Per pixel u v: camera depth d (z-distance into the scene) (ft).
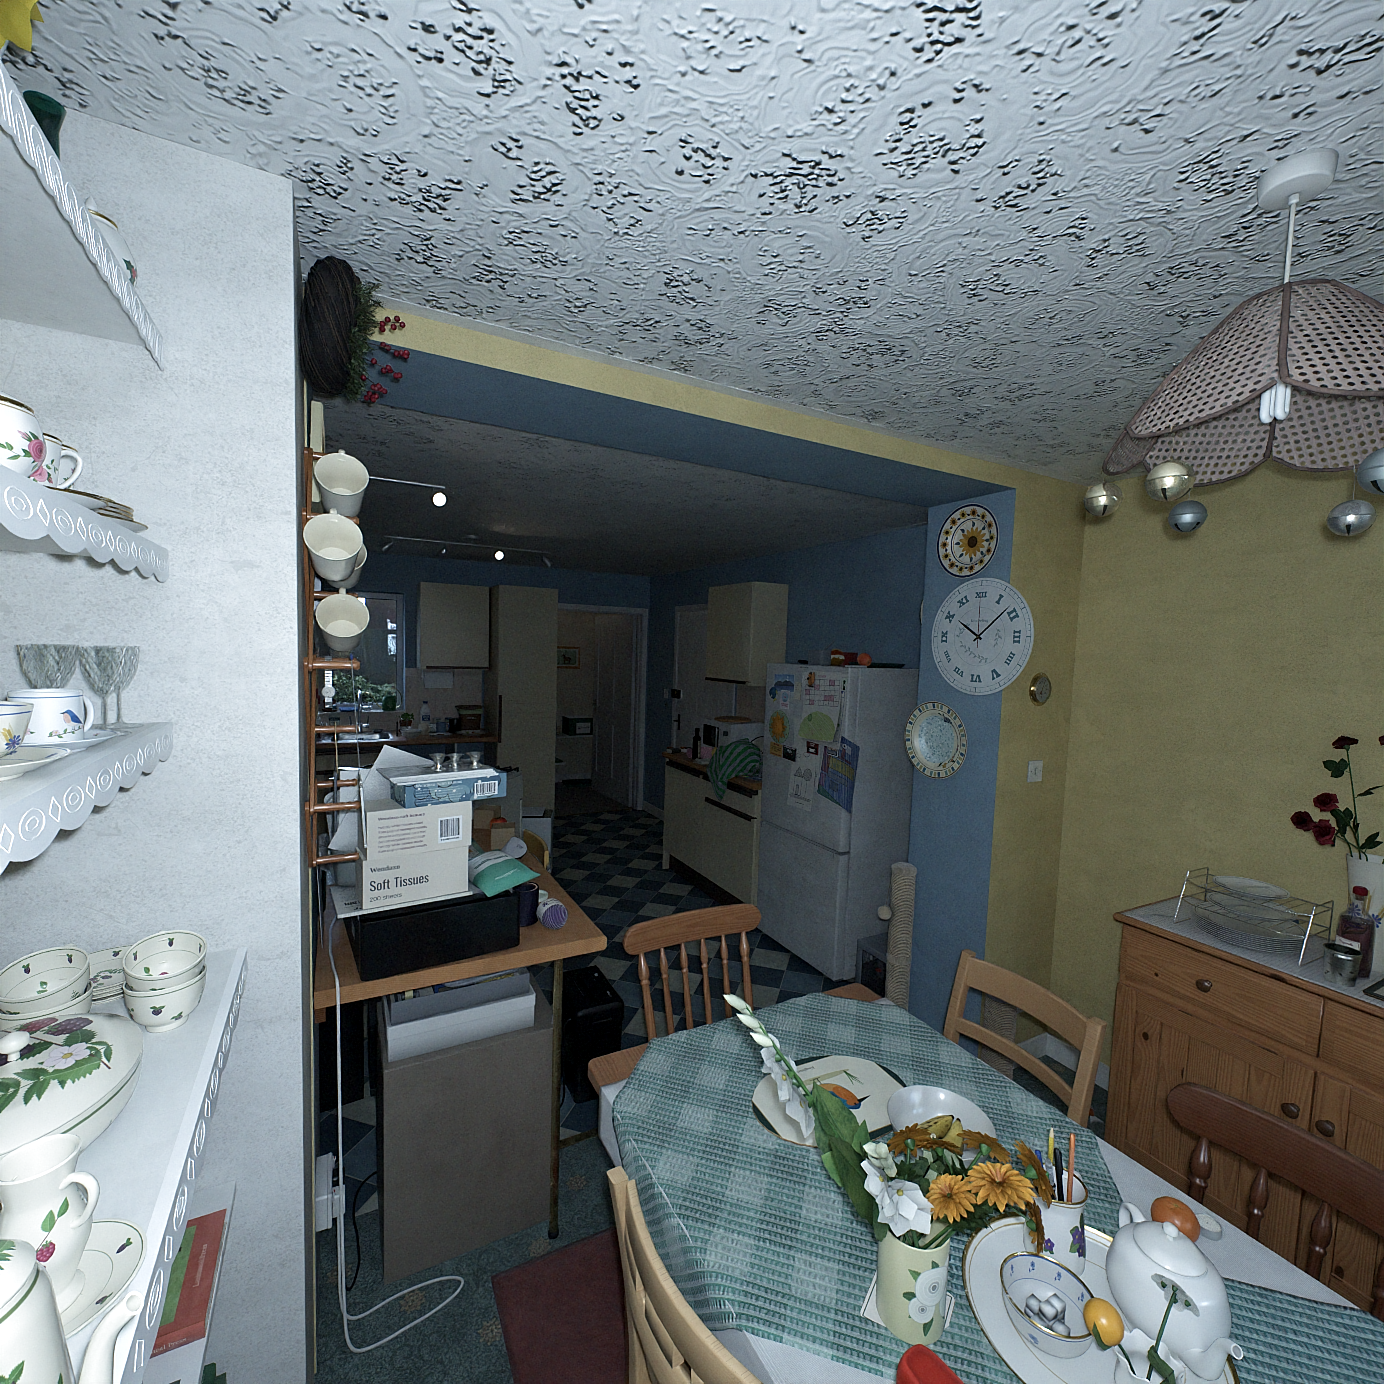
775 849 12.111
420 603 17.404
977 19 2.368
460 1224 5.850
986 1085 4.629
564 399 5.526
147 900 3.265
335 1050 7.607
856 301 4.291
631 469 8.546
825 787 10.855
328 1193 4.940
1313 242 3.547
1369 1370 2.819
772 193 3.304
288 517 3.422
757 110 2.799
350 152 3.118
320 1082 7.543
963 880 8.639
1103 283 3.995
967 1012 8.596
